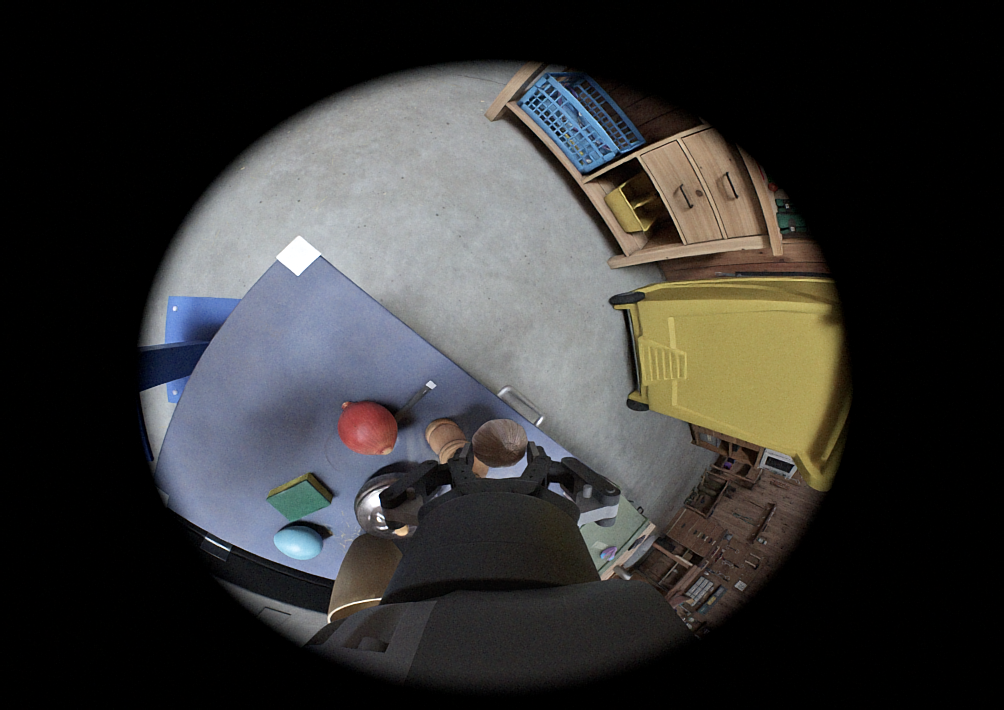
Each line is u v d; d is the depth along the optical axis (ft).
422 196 2.530
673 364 3.592
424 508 0.368
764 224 1.594
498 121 2.558
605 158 2.365
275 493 0.820
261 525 0.844
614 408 5.042
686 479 9.338
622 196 2.833
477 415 1.260
